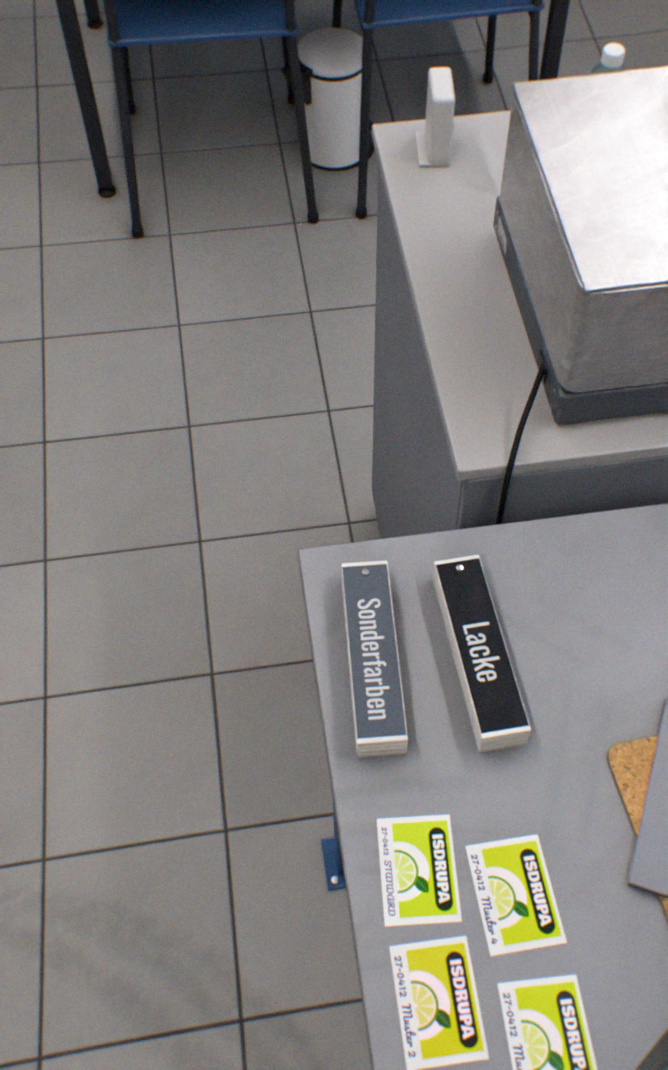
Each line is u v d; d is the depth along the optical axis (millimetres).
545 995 1085
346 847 1159
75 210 2981
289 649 2284
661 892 1131
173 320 2775
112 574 2377
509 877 1144
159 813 2098
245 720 2199
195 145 3128
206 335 2749
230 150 3119
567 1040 1065
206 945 1973
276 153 3114
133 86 3260
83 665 2261
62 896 2018
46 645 2287
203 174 3065
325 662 1273
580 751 1218
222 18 2657
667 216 1290
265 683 2242
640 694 1255
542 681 1262
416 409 1694
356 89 2915
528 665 1273
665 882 1136
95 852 2061
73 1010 1919
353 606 1273
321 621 1301
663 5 3481
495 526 1375
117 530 2438
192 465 2536
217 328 2762
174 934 1983
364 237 2940
